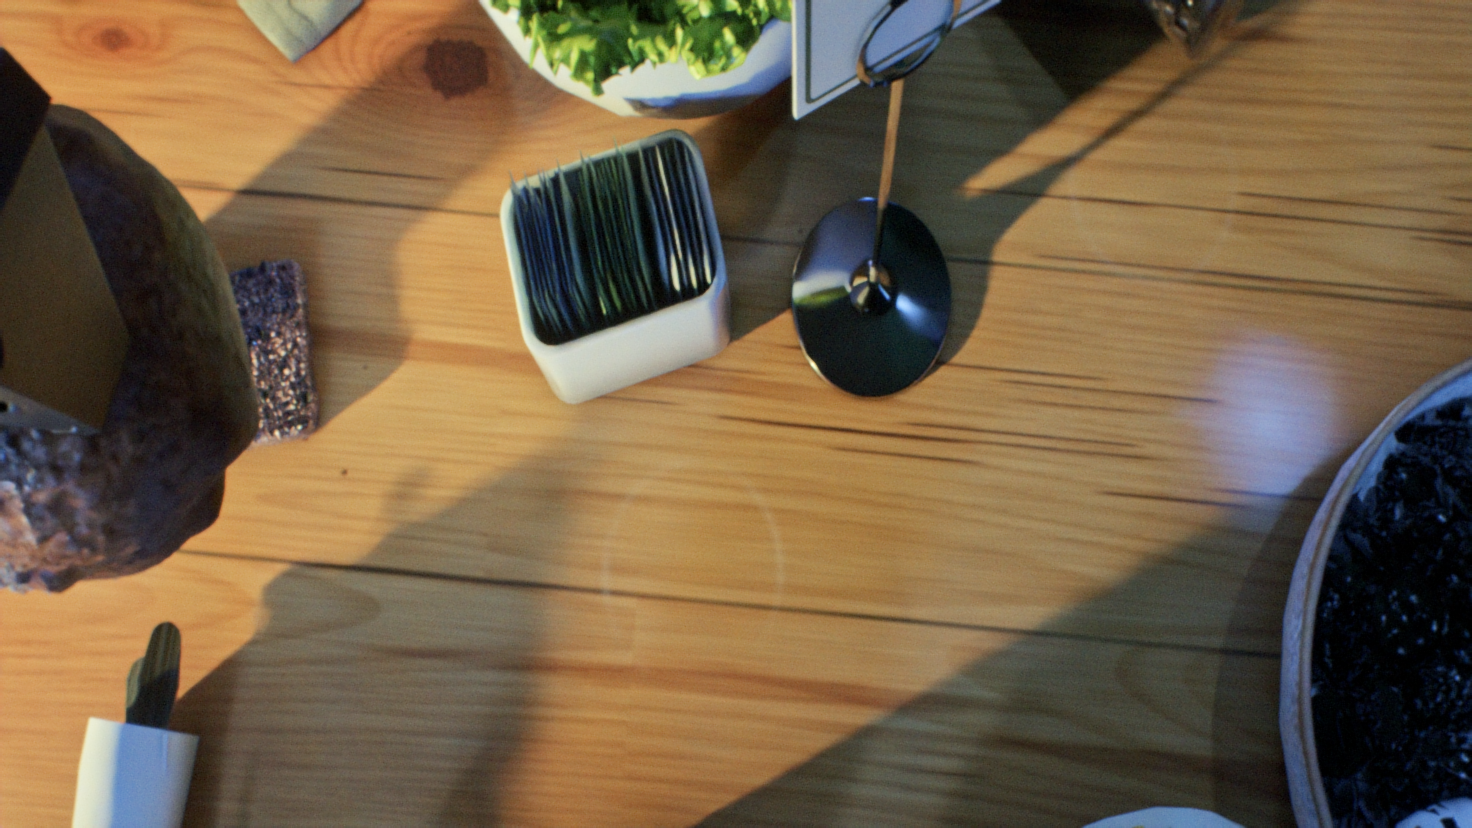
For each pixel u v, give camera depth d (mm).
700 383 487
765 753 467
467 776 464
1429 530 455
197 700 467
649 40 400
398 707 468
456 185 497
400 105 502
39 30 504
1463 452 461
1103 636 475
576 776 465
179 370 216
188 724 466
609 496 480
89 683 467
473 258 493
